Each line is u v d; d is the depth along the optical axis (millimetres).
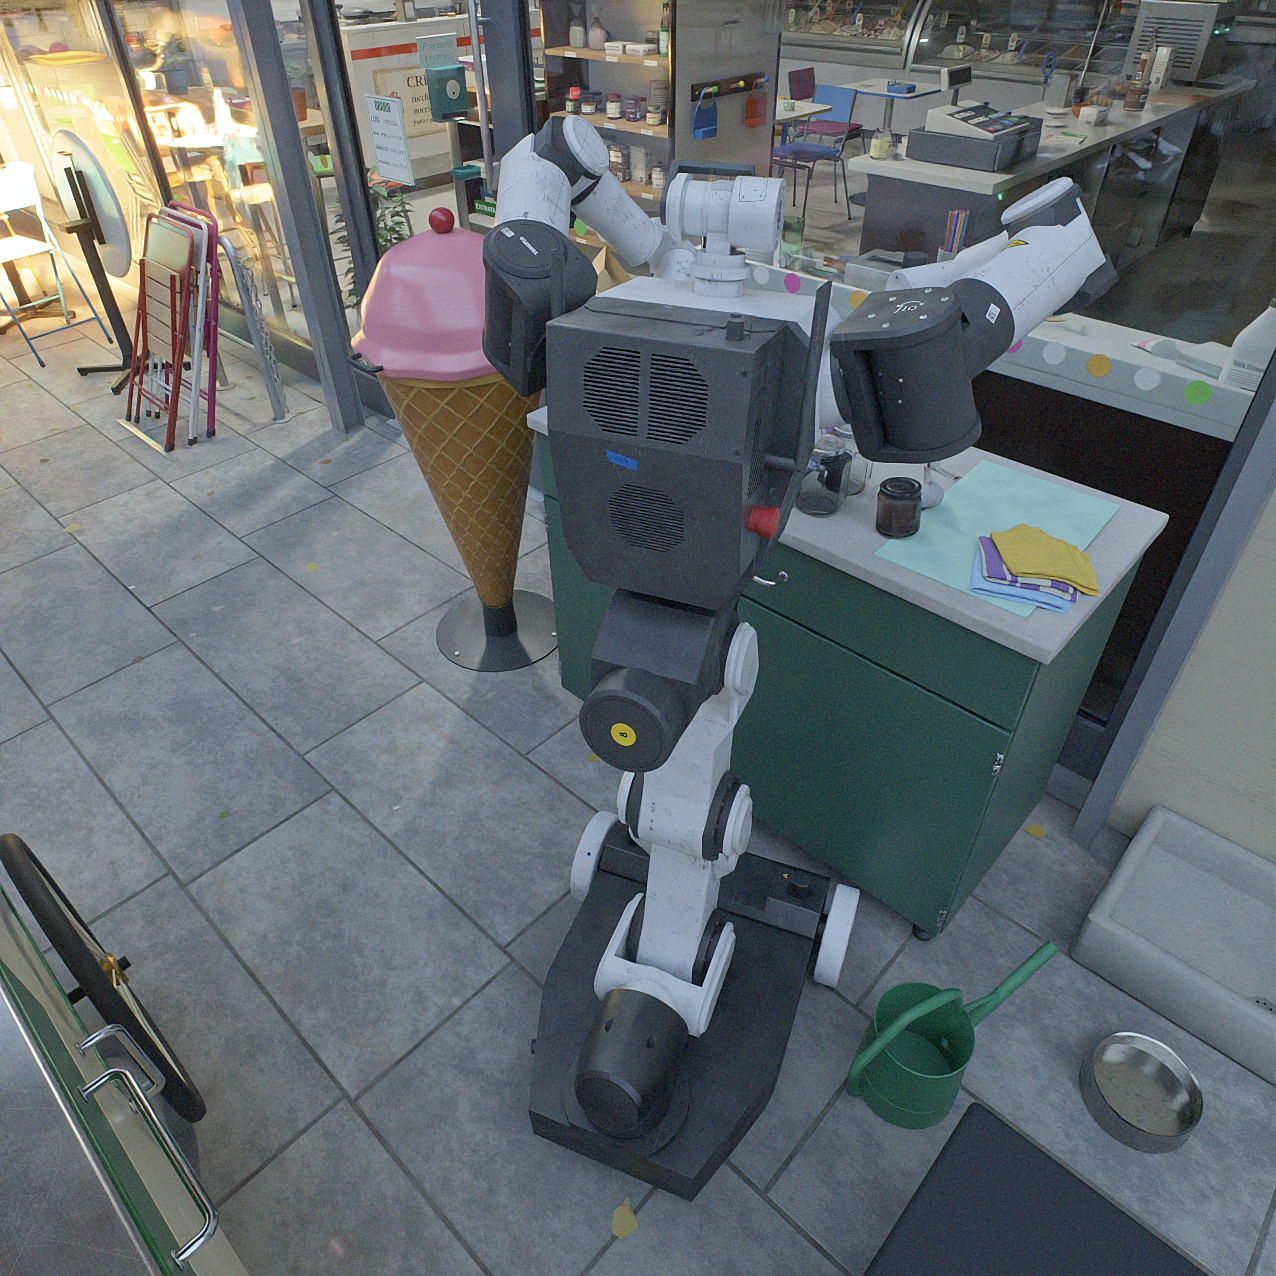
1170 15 4870
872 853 1763
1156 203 5168
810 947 1696
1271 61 8052
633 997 1428
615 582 967
